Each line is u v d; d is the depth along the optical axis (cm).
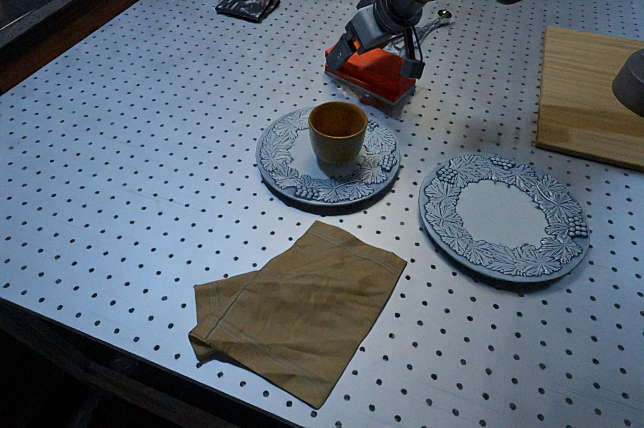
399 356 42.2
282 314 43.5
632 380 41.0
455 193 54.4
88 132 63.3
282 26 84.3
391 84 65.7
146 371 123.3
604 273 48.5
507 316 45.0
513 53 79.0
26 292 46.9
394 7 55.7
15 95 68.9
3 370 93.8
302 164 57.9
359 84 70.0
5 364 93.9
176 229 52.0
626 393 40.2
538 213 52.7
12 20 73.3
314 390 39.7
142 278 47.6
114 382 101.0
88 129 64.2
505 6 90.3
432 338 43.4
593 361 42.7
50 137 62.5
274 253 49.8
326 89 70.9
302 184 54.9
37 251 49.8
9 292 46.4
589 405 39.5
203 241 50.9
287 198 55.4
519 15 87.8
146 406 96.7
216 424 94.4
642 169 58.5
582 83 70.4
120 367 124.0
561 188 54.5
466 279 47.8
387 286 46.5
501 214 52.5
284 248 50.3
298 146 60.2
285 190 54.2
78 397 118.7
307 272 45.8
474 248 48.7
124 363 124.7
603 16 87.6
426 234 51.8
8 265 48.5
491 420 38.5
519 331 44.0
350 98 69.4
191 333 41.7
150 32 82.2
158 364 41.5
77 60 75.6
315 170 57.2
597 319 44.9
